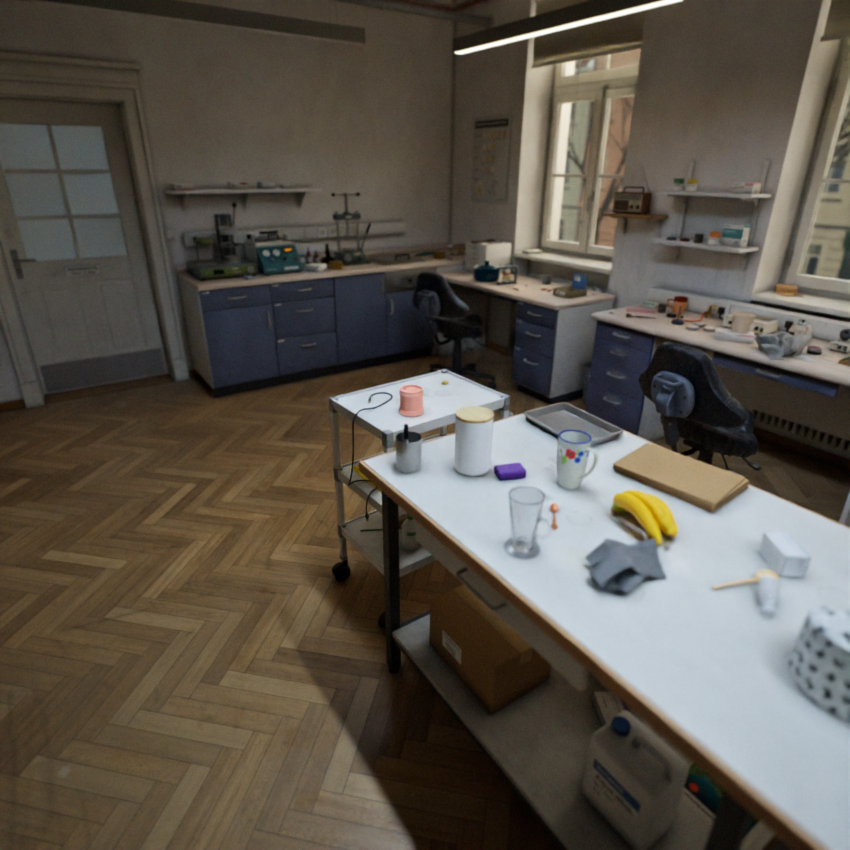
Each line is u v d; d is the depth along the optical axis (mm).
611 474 1688
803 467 3526
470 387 2347
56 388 4572
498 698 1670
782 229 3479
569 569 1288
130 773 1727
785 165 3256
